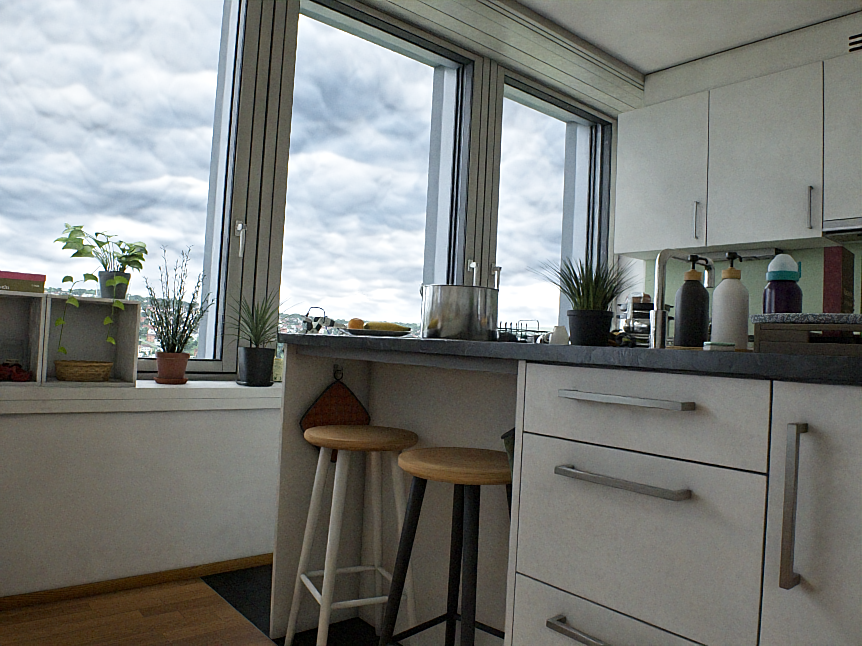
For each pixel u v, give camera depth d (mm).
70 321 2270
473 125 3613
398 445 1630
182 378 2384
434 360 1398
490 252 3705
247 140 2742
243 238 2669
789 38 3215
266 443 2463
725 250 3597
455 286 1806
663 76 3773
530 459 1135
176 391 2220
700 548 886
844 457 755
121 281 2149
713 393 888
